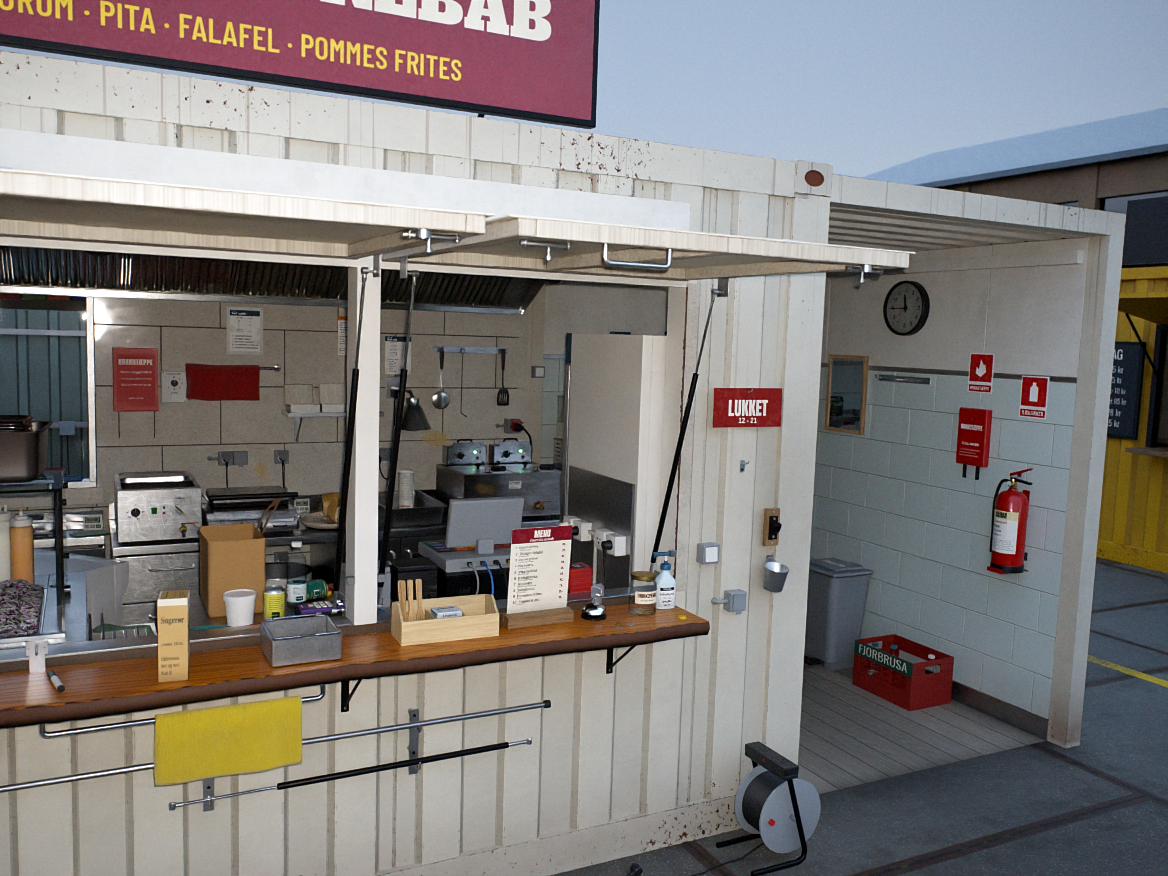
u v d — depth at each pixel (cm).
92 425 477.7
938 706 503.7
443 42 285.8
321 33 270.1
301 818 294.9
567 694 332.5
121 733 269.3
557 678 330.1
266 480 518.4
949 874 343.3
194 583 442.6
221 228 242.1
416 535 486.0
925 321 526.1
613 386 363.9
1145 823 385.4
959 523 508.6
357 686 281.2
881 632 560.0
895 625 550.3
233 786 284.3
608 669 336.3
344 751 296.9
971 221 401.4
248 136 266.2
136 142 254.1
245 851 286.5
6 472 273.4
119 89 250.7
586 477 379.9
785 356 357.2
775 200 350.1
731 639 359.7
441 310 538.2
